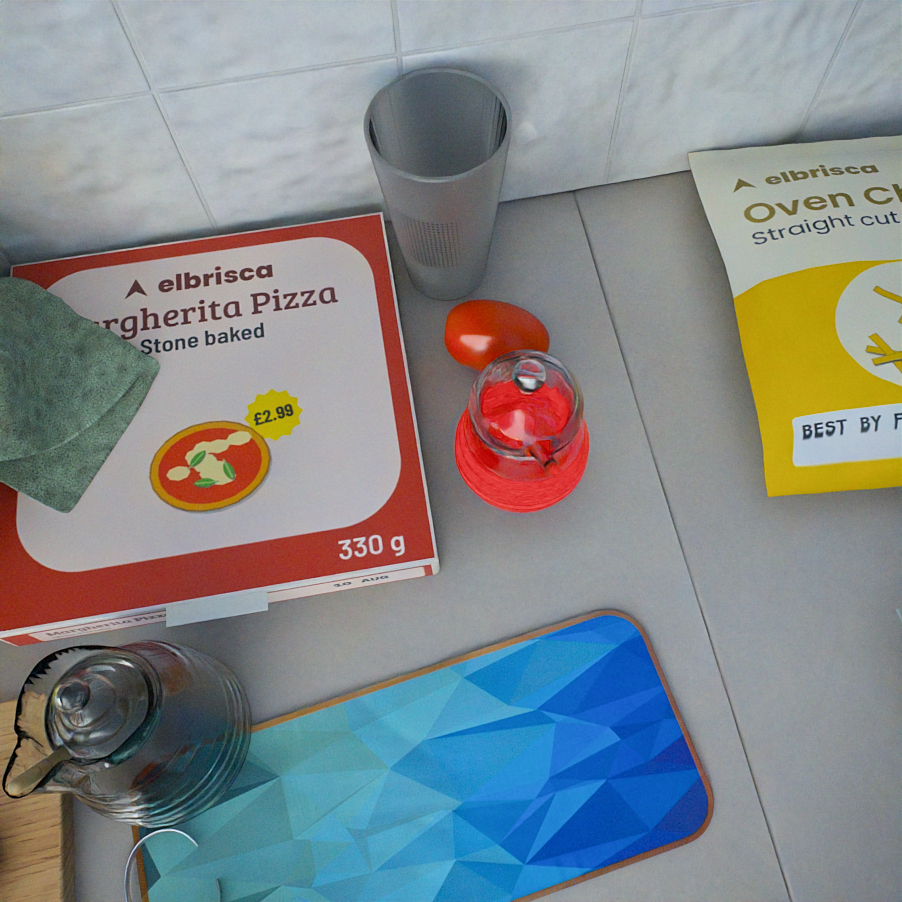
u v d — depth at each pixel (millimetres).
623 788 488
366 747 500
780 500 559
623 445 578
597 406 591
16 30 465
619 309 624
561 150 624
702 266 637
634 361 605
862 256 567
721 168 634
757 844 477
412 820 484
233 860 478
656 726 501
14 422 510
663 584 538
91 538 526
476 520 559
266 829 484
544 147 618
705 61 573
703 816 481
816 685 511
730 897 466
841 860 473
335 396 563
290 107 544
